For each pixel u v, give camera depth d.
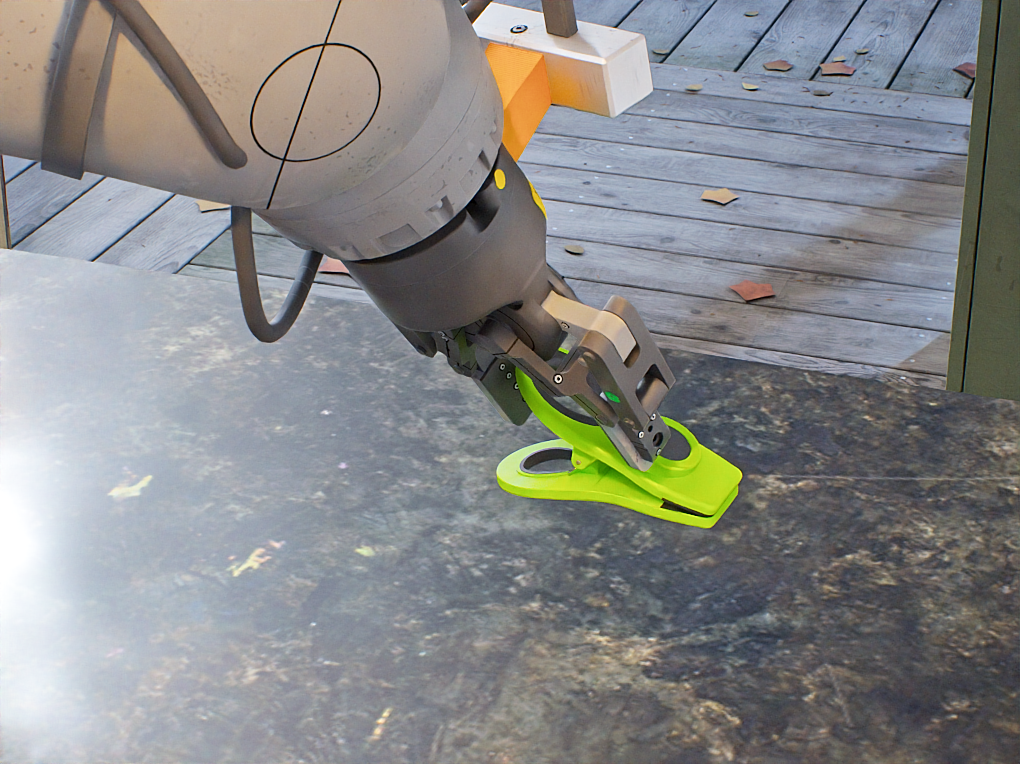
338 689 1.146
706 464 0.989
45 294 1.556
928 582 1.237
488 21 0.917
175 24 0.684
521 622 1.201
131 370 1.456
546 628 1.196
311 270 0.860
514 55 0.897
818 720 1.124
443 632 1.192
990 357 2.575
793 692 1.145
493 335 0.906
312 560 1.255
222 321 1.520
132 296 1.554
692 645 1.182
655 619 1.204
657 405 0.917
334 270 3.505
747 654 1.175
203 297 1.553
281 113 0.711
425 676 1.157
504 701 1.138
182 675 1.156
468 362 0.969
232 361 1.468
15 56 0.678
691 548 1.267
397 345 1.489
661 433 0.955
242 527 1.285
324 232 0.822
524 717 1.126
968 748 1.104
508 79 0.892
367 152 0.744
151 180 0.725
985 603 1.218
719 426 1.393
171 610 1.210
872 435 1.383
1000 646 1.182
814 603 1.218
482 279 0.867
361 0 0.707
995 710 1.132
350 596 1.222
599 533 1.281
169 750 1.101
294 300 0.843
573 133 4.033
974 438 1.380
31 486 1.325
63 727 1.117
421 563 1.252
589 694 1.143
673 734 1.114
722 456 1.360
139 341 1.493
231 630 1.193
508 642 1.184
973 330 2.568
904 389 1.437
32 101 0.689
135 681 1.152
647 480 0.972
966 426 1.394
